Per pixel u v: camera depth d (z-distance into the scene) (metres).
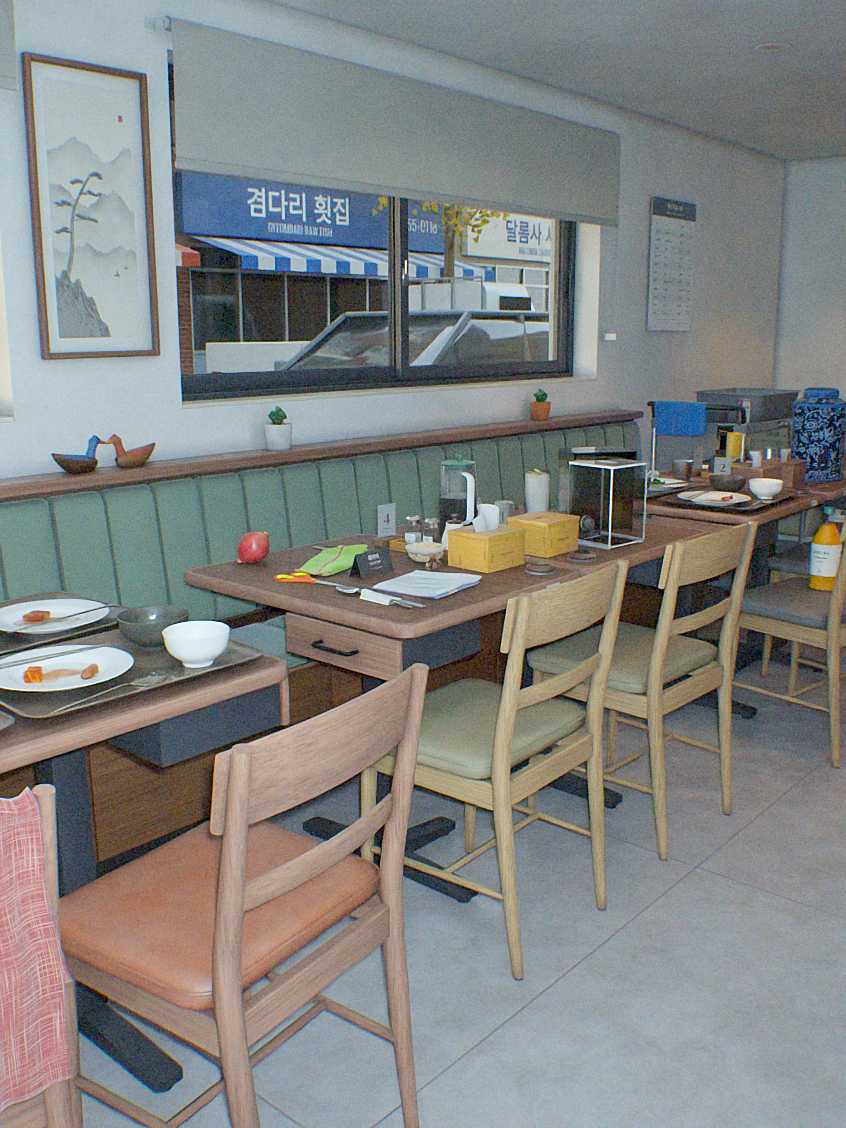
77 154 2.532
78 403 2.646
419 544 2.431
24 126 2.428
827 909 2.283
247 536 2.397
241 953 1.276
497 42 3.326
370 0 2.890
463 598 2.101
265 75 2.858
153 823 2.447
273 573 2.323
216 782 1.195
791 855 2.526
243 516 2.947
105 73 2.549
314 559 2.434
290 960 2.112
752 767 3.045
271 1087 1.746
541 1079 1.764
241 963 1.283
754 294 5.529
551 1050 1.838
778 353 5.824
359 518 3.305
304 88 2.966
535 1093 1.731
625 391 4.660
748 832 2.647
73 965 1.455
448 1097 1.723
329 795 2.878
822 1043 1.842
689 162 4.814
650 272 4.655
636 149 4.454
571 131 3.971
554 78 3.809
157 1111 1.686
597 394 4.487
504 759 1.954
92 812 2.313
